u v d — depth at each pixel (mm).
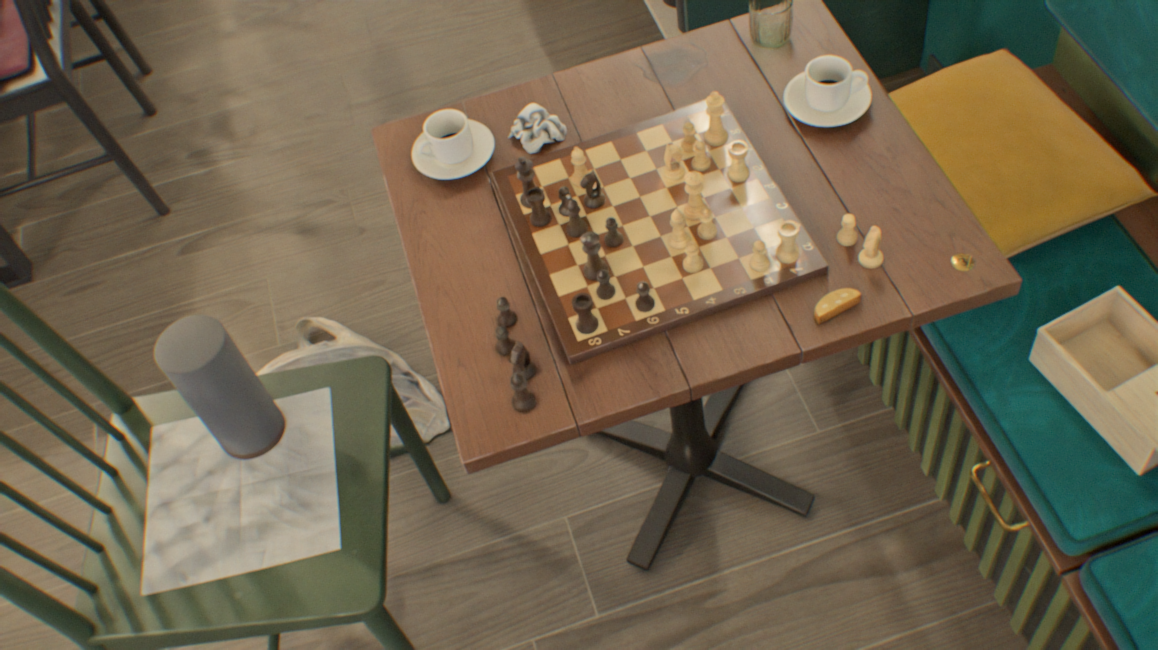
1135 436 1462
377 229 2556
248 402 1600
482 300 1440
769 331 1358
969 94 1779
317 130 2776
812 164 1510
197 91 2919
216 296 2493
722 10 2344
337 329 2338
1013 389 1595
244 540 1605
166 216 2661
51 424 1582
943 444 1861
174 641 1585
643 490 2083
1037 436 1548
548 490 2107
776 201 1458
